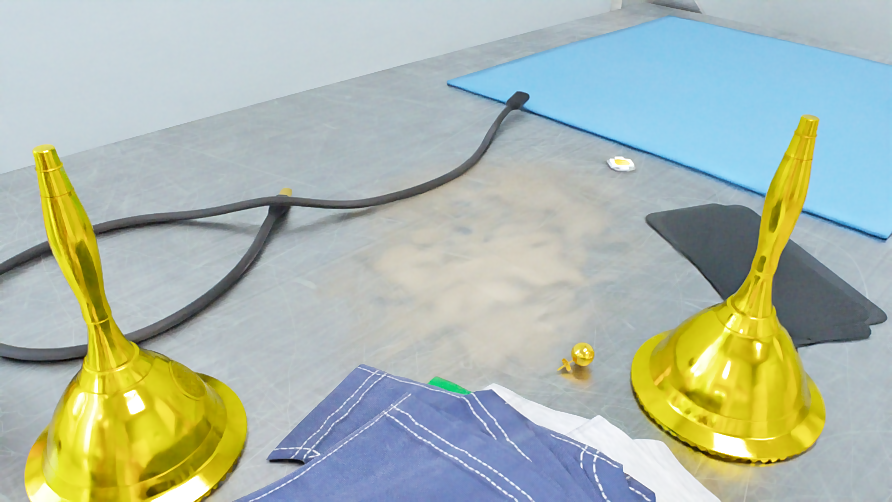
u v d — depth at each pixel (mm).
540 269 415
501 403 299
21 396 316
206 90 683
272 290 392
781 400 293
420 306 382
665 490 259
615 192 505
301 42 739
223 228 450
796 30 1533
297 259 420
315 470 273
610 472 259
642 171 536
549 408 312
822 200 492
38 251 416
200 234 443
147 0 608
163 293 388
